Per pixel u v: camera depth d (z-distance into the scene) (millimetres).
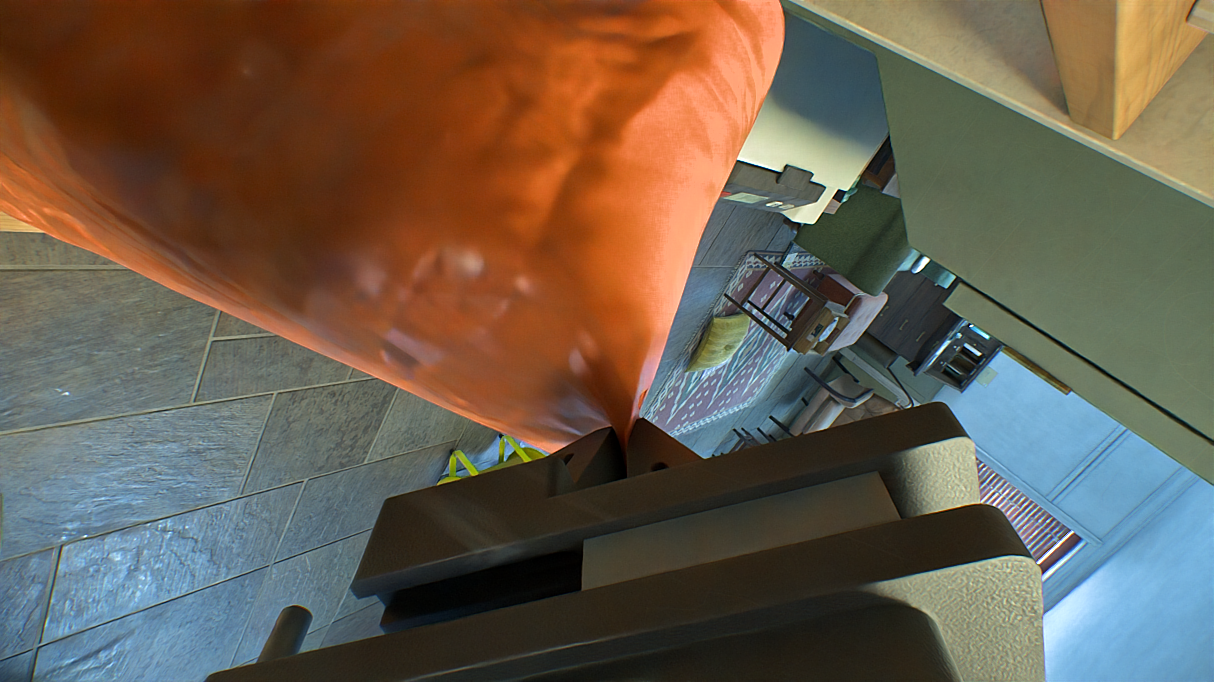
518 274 143
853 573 72
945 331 5619
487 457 2897
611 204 151
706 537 85
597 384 138
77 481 1554
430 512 103
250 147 152
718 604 74
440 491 107
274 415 1857
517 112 158
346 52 161
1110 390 403
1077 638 4635
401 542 100
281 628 99
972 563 68
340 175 150
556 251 144
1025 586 70
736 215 3094
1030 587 70
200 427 1704
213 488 1872
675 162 167
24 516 1516
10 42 160
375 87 157
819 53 647
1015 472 5812
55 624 1785
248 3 165
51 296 1261
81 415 1457
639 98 169
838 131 795
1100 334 403
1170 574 4161
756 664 71
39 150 170
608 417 140
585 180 152
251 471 1935
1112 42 169
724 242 3190
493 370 151
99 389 1447
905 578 70
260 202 152
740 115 198
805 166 793
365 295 152
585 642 75
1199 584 3744
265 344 1680
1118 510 5388
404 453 2434
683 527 88
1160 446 390
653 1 189
